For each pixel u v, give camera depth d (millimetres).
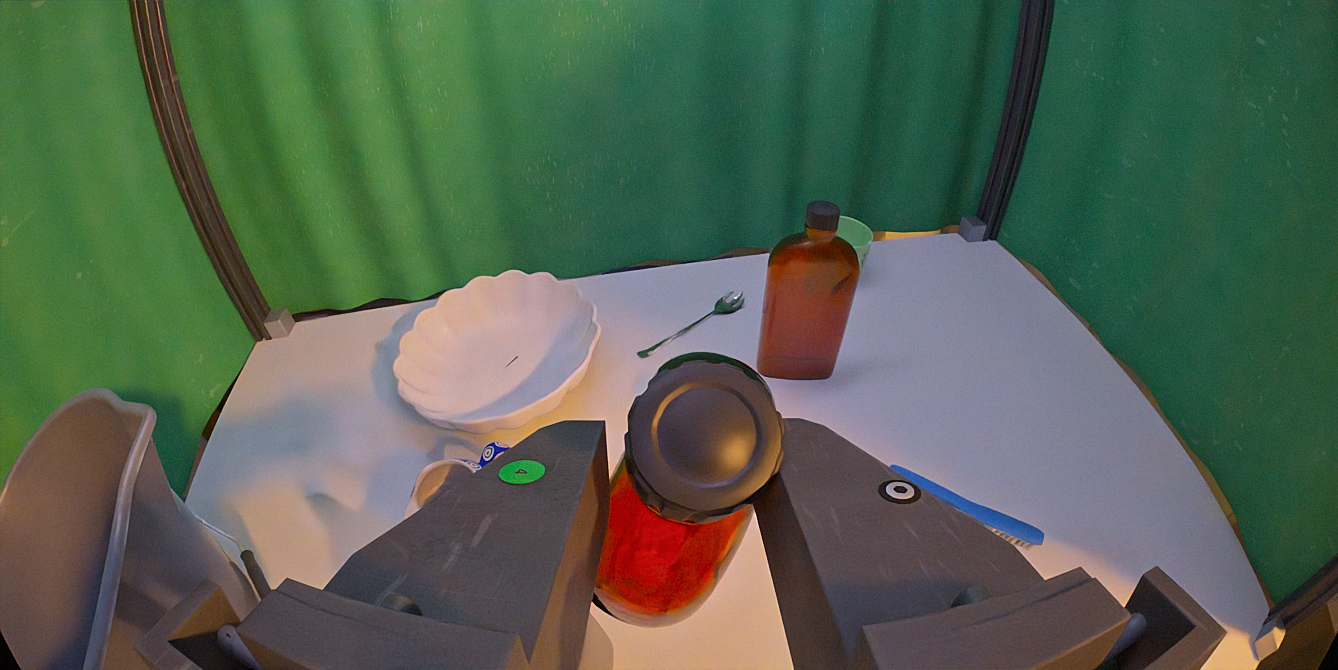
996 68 618
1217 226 316
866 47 563
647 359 574
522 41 494
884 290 664
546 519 72
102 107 241
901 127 672
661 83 568
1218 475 305
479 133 569
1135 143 428
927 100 637
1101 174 508
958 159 715
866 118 638
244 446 444
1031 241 697
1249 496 237
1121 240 494
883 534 65
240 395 512
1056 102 560
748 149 655
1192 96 302
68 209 211
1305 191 151
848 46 562
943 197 755
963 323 600
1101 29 427
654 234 711
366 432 481
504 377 541
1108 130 475
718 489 83
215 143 452
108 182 279
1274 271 220
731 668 299
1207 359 341
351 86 469
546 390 524
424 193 591
